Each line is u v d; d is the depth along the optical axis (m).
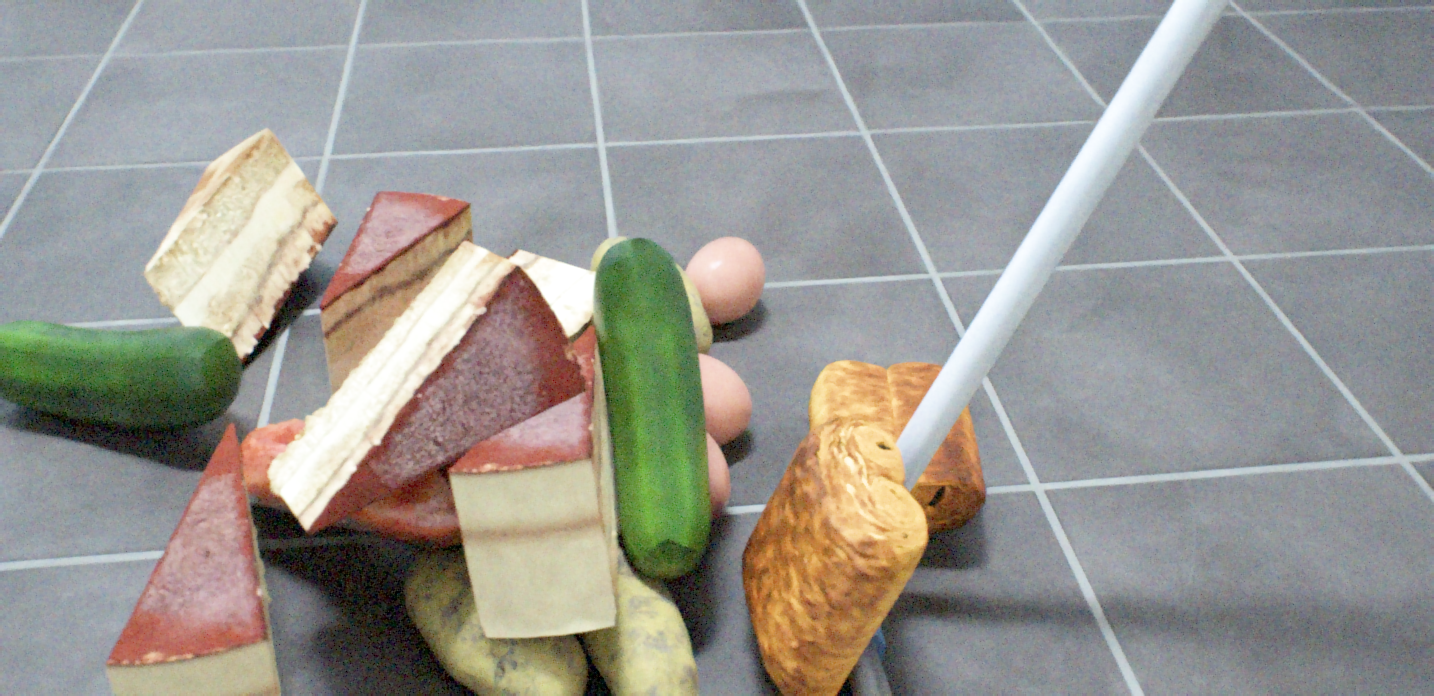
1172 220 0.873
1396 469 0.670
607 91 1.024
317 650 0.564
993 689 0.552
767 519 0.548
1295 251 0.843
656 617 0.533
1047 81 1.050
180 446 0.672
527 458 0.495
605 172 0.919
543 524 0.497
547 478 0.491
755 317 0.774
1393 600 0.596
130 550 0.612
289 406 0.700
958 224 0.865
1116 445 0.683
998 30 1.134
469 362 0.507
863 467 0.523
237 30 1.113
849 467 0.523
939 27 1.138
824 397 0.644
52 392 0.665
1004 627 0.580
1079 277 0.814
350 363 0.674
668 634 0.530
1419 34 1.139
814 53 1.089
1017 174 0.922
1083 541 0.624
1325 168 0.935
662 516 0.542
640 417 0.571
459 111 0.992
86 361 0.658
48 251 0.823
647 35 1.118
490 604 0.513
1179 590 0.599
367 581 0.597
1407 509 0.646
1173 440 0.687
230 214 0.733
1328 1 1.200
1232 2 1.197
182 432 0.681
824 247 0.839
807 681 0.517
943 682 0.554
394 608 0.584
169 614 0.485
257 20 1.131
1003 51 1.097
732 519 0.634
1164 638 0.576
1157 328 0.770
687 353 0.593
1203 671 0.561
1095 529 0.631
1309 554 0.619
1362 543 0.626
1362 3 1.197
